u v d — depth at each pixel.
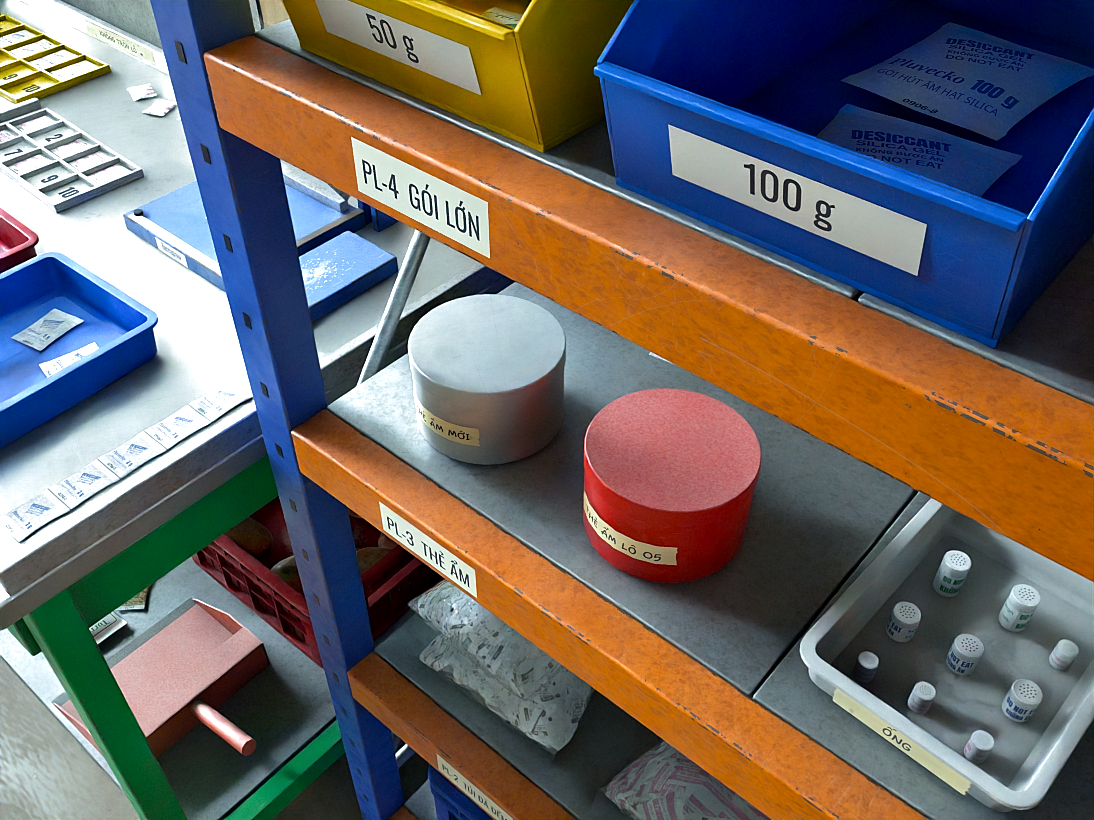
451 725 1.110
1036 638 0.737
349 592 1.089
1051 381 0.430
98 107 1.503
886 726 0.669
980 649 0.701
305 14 0.630
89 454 0.984
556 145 0.574
